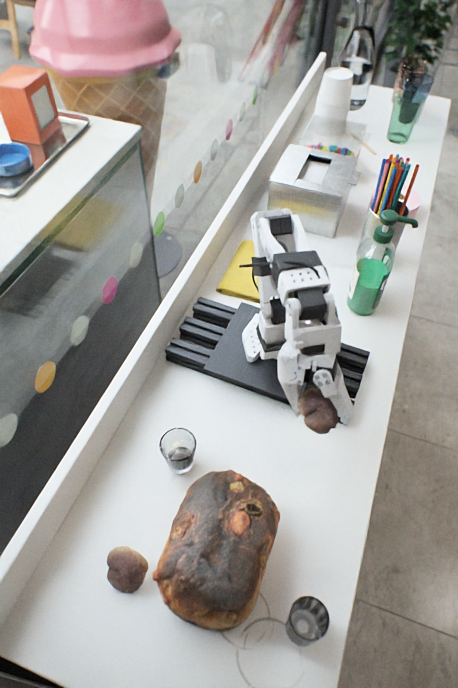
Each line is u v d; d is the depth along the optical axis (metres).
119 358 1.650
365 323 0.883
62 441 1.436
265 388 0.749
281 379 0.598
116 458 0.712
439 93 3.475
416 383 1.919
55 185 1.165
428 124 1.337
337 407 0.601
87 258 1.277
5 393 1.111
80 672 0.550
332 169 1.005
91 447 0.669
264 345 0.711
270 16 3.125
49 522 0.614
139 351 0.746
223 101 3.347
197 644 0.569
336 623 0.585
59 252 1.152
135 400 0.774
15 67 1.225
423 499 1.629
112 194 1.303
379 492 1.641
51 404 1.317
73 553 0.629
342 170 1.003
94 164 1.224
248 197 1.077
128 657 0.560
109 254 1.381
